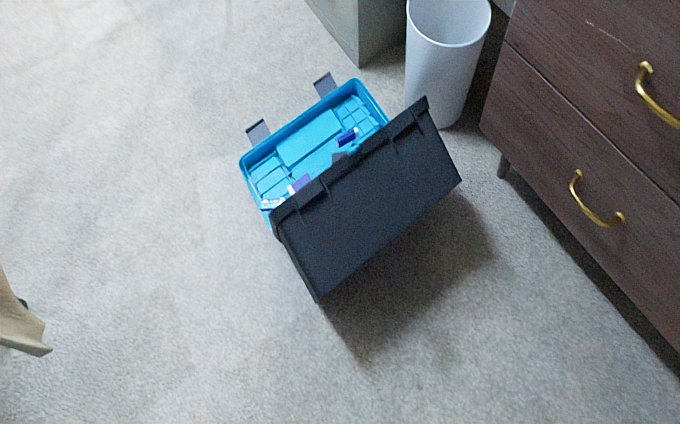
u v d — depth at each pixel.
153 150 1.183
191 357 0.933
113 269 1.029
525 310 0.959
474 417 0.865
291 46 1.347
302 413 0.877
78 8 1.454
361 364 0.917
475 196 1.091
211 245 1.050
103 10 1.447
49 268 1.035
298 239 0.798
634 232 0.742
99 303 0.993
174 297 0.994
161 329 0.962
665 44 0.574
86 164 1.168
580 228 0.851
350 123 1.165
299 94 1.258
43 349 0.539
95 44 1.375
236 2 1.448
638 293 0.792
